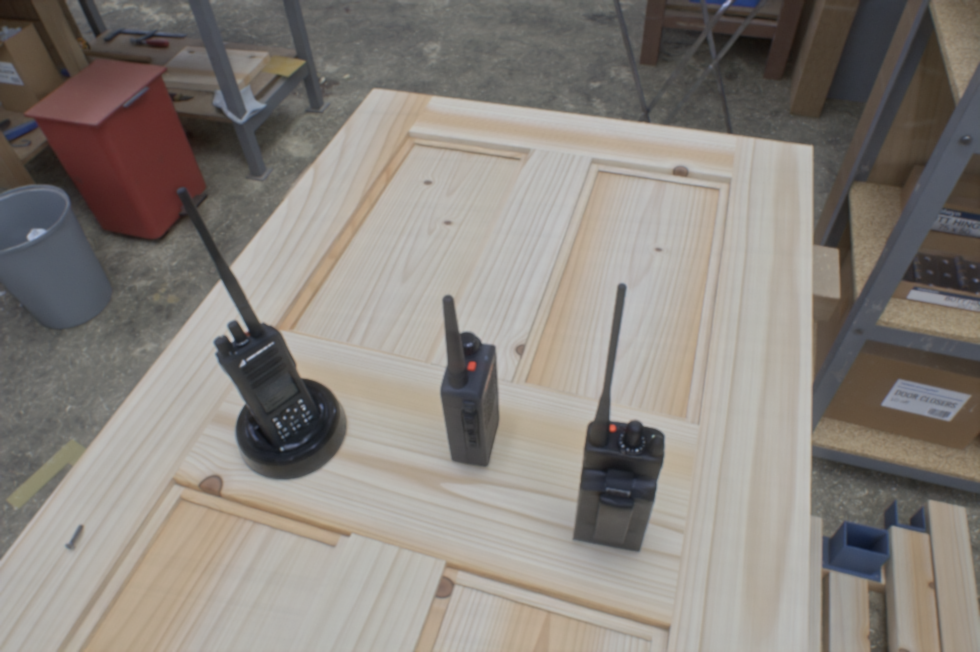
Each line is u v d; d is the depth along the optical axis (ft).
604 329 2.530
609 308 2.598
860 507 4.705
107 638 1.863
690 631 1.763
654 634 1.790
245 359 1.895
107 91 6.099
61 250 5.667
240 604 1.912
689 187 3.064
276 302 2.624
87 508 2.073
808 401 2.217
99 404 5.592
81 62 6.590
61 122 5.871
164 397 2.344
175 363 2.444
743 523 1.951
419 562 1.920
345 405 2.290
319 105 8.421
